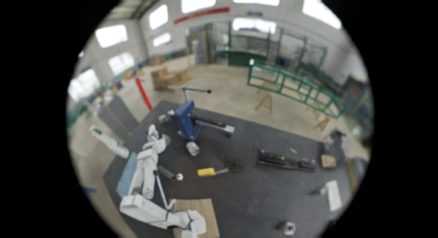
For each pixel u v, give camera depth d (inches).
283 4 79.53
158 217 2.72
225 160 14.11
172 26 220.73
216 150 15.35
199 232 5.39
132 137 16.13
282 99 85.09
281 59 208.56
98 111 23.59
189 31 246.70
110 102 28.92
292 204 7.25
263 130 17.95
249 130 18.07
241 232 5.74
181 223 4.05
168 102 25.13
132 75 216.92
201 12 167.67
